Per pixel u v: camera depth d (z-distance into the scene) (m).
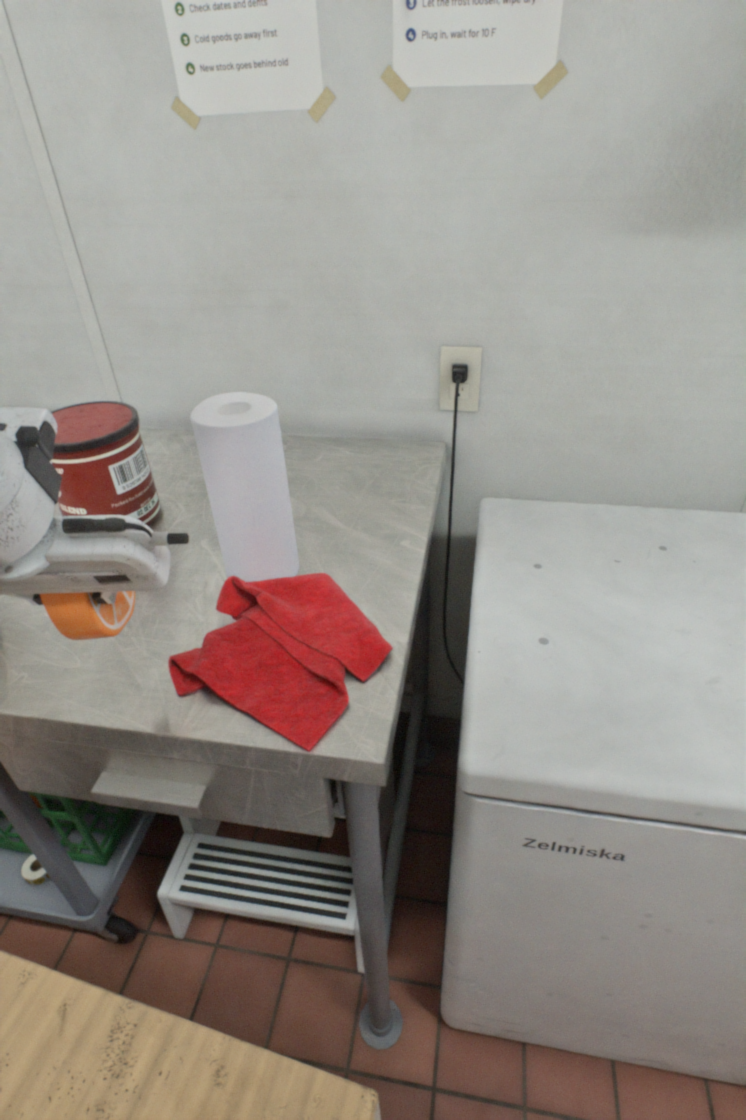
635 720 0.693
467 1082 1.104
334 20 0.821
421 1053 1.139
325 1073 0.403
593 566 0.918
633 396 1.047
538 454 1.139
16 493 0.398
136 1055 0.414
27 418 0.453
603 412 1.072
